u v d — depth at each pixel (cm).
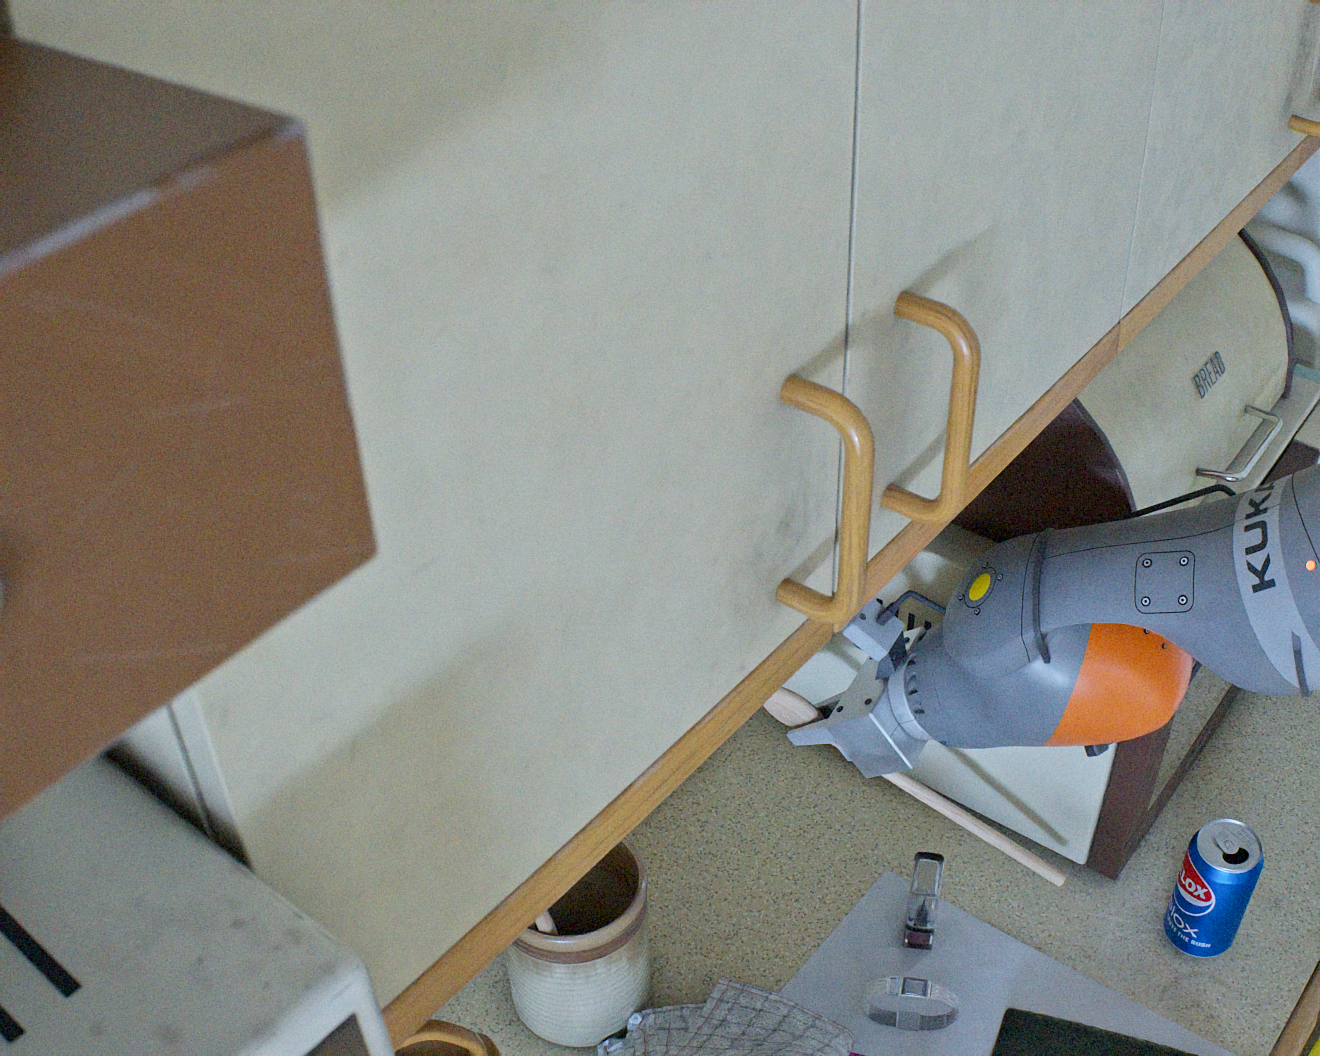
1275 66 105.5
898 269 67.0
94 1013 40.3
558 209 46.6
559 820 61.4
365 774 49.7
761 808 134.6
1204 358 120.1
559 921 121.2
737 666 69.2
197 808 46.7
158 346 22.9
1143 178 89.6
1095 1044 111.9
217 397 24.3
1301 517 84.2
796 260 59.5
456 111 41.3
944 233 69.4
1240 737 138.9
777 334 60.5
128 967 41.6
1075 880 126.4
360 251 40.5
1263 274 130.0
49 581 22.8
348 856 50.7
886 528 77.0
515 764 57.1
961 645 99.8
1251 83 101.8
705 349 56.6
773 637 71.1
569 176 46.3
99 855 45.0
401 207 41.1
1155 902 124.0
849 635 111.6
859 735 112.7
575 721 59.4
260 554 26.5
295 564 27.3
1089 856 126.1
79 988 41.0
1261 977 117.0
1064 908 124.1
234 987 41.1
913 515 74.2
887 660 111.9
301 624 44.4
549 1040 115.0
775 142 54.9
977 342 67.0
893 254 66.0
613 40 45.4
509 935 61.4
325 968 41.7
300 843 48.3
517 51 42.2
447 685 51.6
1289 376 134.2
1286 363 133.0
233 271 23.5
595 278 49.5
